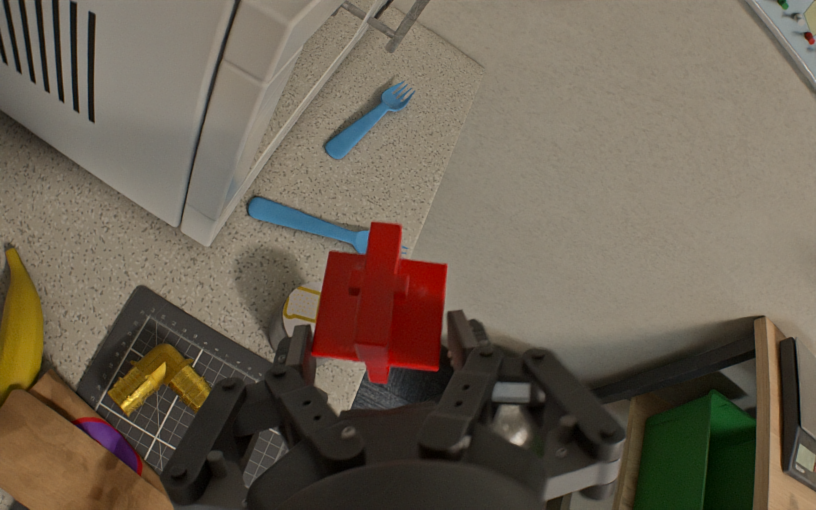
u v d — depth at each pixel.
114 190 0.384
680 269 0.919
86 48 0.248
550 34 0.647
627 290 1.019
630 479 1.117
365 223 0.501
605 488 0.136
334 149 0.511
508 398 0.182
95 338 0.332
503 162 0.859
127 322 0.348
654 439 1.152
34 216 0.337
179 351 0.361
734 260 0.850
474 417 0.143
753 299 0.910
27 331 0.279
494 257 1.071
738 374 1.135
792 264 0.801
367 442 0.141
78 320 0.329
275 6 0.205
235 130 0.271
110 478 0.287
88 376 0.316
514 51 0.686
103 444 0.297
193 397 0.331
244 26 0.211
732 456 1.152
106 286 0.352
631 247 0.918
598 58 0.651
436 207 1.003
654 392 1.327
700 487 0.934
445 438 0.129
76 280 0.340
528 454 0.132
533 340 1.290
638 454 1.164
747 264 0.845
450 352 0.223
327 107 0.538
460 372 0.164
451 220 1.020
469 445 0.138
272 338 0.396
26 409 0.254
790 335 0.954
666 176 0.765
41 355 0.288
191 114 0.270
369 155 0.539
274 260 0.436
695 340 1.080
